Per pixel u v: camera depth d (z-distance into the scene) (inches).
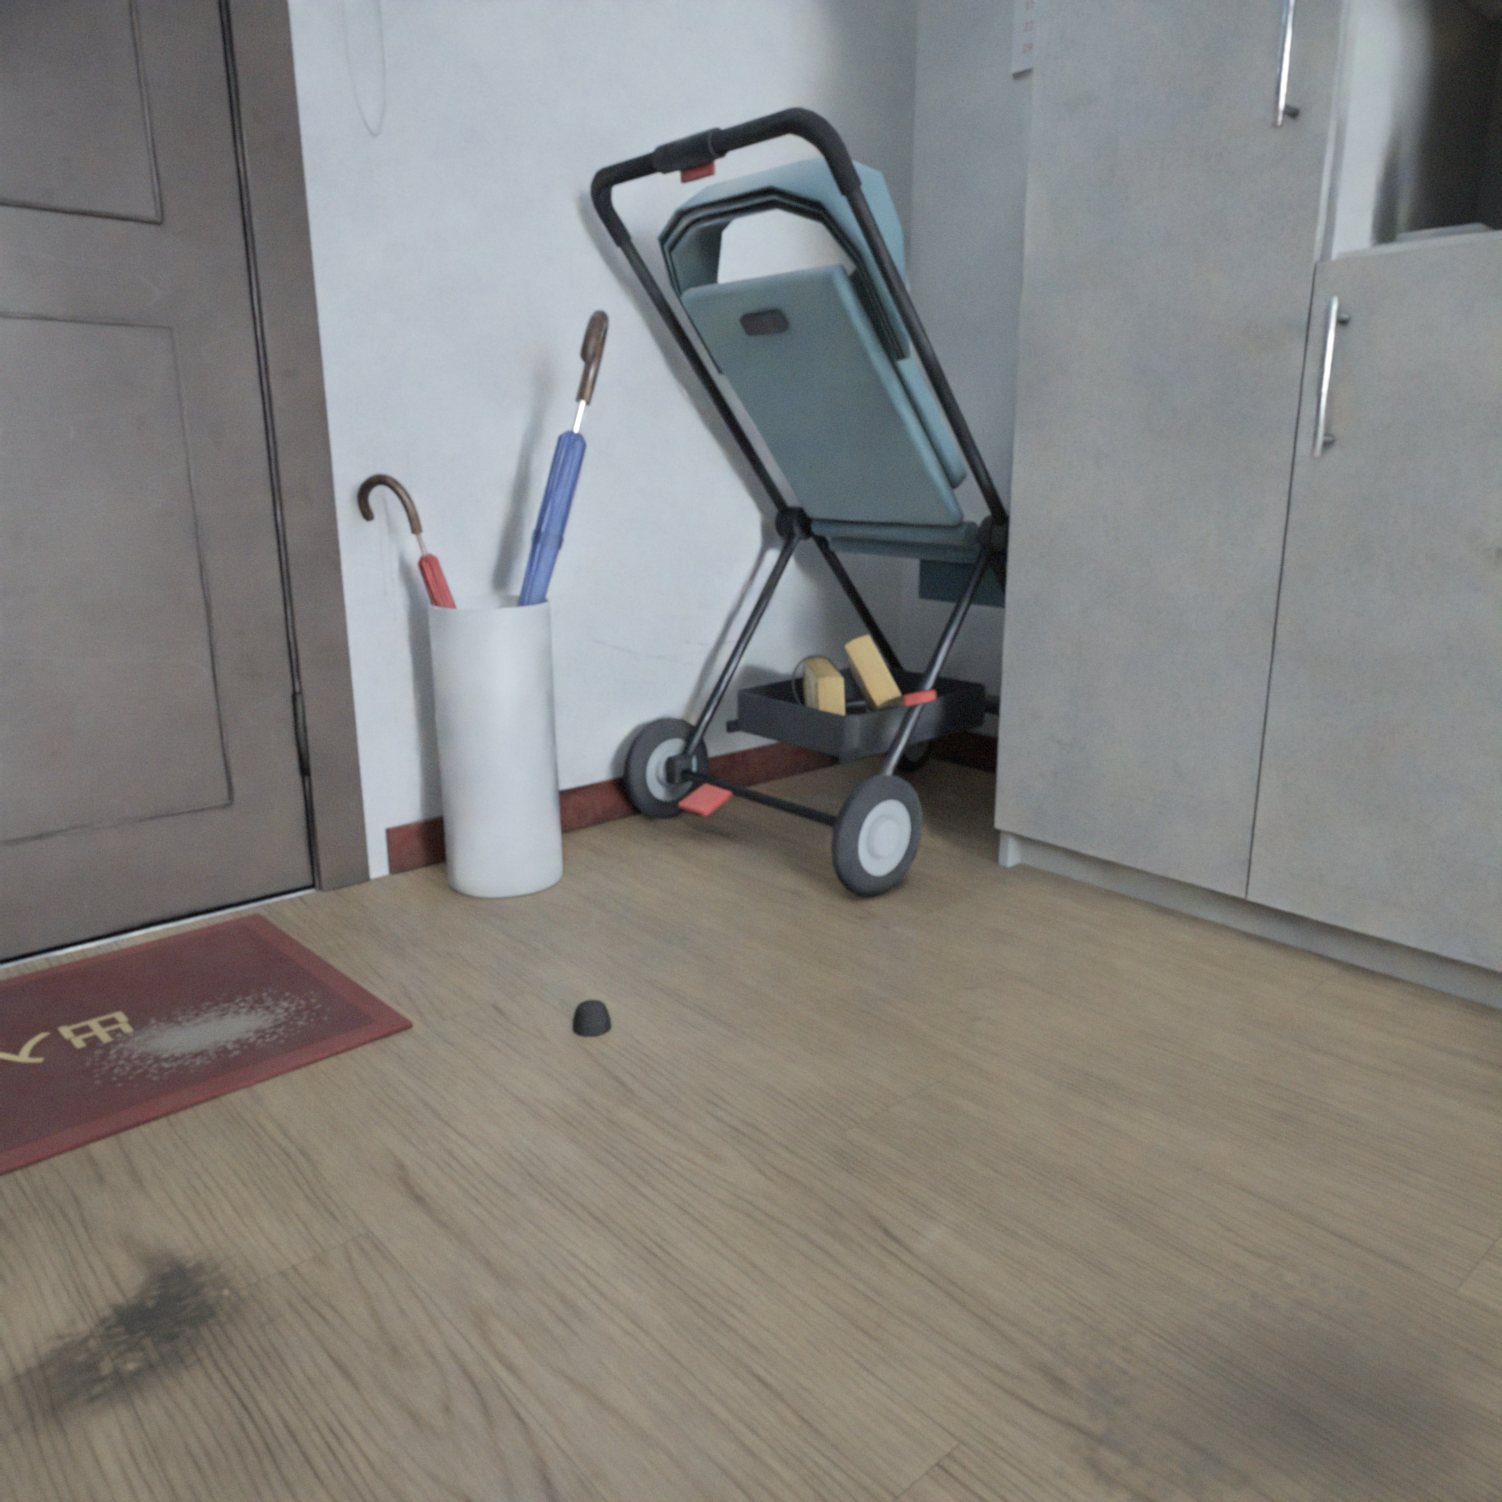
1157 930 61.74
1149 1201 39.48
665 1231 38.04
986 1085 46.70
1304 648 54.86
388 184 63.13
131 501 57.75
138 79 54.76
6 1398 31.56
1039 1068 47.98
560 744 77.06
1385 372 50.33
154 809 61.09
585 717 77.98
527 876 66.70
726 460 81.88
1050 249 61.30
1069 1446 29.81
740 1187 40.29
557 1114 44.79
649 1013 52.82
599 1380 31.97
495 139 66.61
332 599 64.76
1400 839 53.07
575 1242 37.54
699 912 64.41
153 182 55.82
